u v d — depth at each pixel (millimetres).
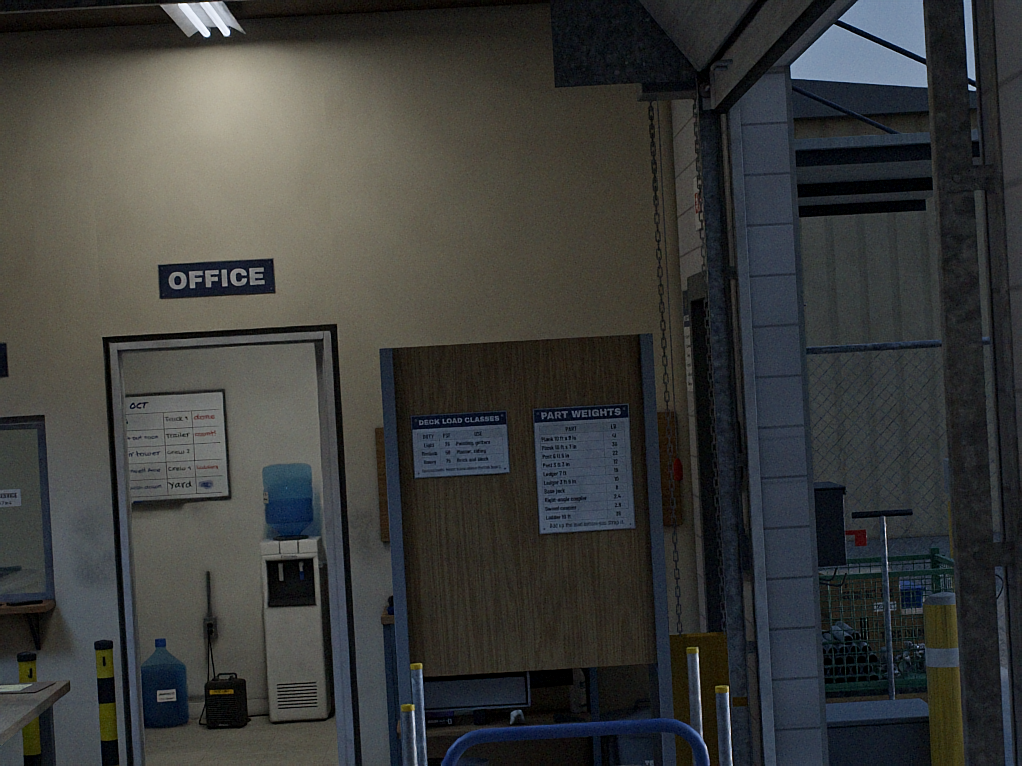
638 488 7593
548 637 7592
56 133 9592
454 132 9615
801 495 7520
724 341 7588
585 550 7592
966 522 3779
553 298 9625
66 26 9518
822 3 5233
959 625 3800
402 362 7580
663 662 7557
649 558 7595
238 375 13023
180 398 13006
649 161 9627
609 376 7590
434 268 9617
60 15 9230
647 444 7552
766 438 7517
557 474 7585
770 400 7517
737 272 7548
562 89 9620
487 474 7583
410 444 7582
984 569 3780
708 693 7970
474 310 9621
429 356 7581
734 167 7490
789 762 7524
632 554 7594
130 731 9717
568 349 7587
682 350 9634
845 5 6250
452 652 7588
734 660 7595
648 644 7597
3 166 9589
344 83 9607
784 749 7524
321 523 13034
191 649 13028
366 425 9617
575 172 9623
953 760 7594
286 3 9252
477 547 7587
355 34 9607
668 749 7559
